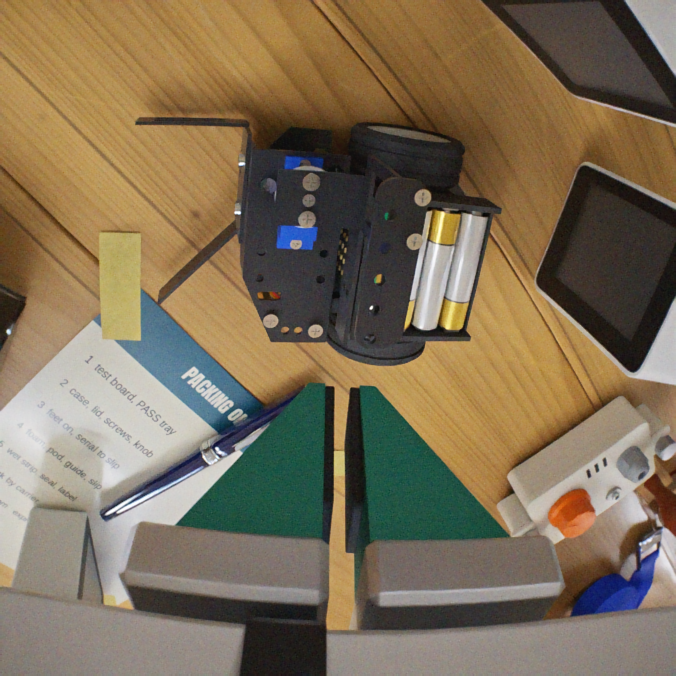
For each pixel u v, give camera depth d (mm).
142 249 223
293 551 75
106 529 293
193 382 258
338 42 199
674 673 57
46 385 242
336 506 319
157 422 265
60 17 170
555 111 230
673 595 548
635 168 253
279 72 201
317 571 73
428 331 213
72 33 174
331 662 59
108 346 240
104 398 252
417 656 60
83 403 251
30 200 201
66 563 244
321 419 110
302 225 175
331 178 172
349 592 368
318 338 217
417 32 202
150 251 224
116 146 200
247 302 246
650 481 358
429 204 183
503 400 307
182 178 213
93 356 240
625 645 60
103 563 307
